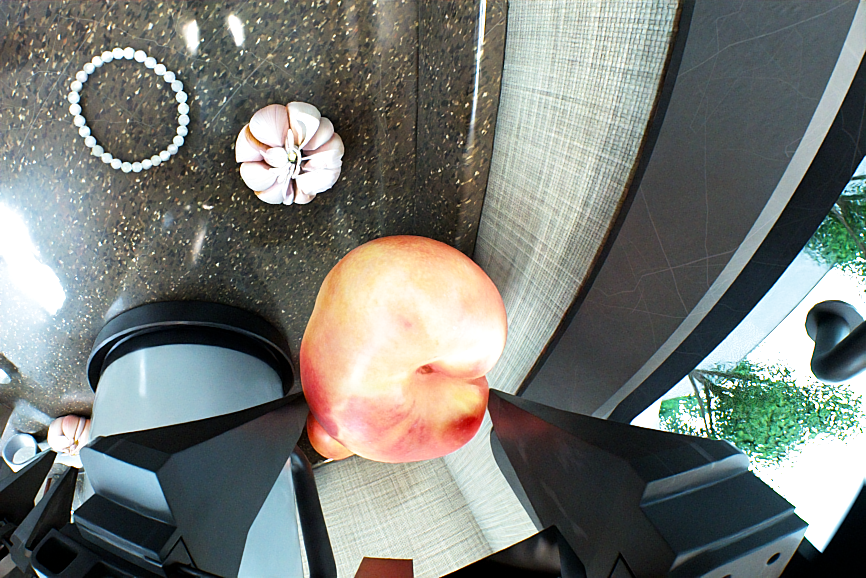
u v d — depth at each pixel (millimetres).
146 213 159
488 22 111
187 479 53
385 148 192
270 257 206
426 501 288
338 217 208
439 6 131
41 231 137
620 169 88
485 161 151
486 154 148
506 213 155
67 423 205
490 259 177
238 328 201
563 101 104
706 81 50
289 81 151
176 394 149
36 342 169
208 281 198
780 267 56
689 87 55
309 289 234
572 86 98
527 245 144
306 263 219
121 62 116
